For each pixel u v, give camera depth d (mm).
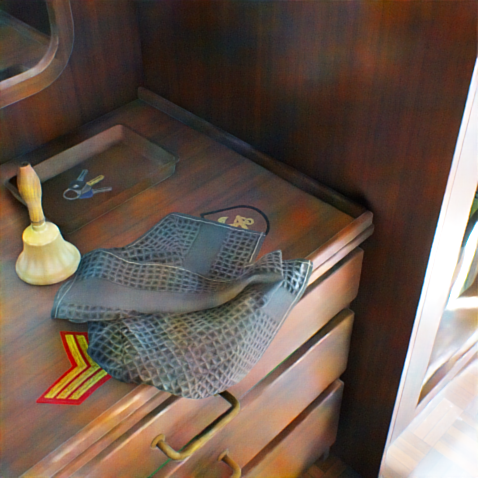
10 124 1059
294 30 904
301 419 1132
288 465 1178
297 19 891
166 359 755
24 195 821
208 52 1051
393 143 878
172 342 773
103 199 962
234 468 939
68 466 693
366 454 1295
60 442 712
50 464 672
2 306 854
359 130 908
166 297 818
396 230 950
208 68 1070
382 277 1018
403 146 869
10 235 953
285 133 1016
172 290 833
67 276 889
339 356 1112
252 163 1073
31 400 751
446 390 1498
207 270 894
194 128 1142
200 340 772
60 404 747
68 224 928
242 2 947
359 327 1118
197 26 1039
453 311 1488
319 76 912
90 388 759
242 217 974
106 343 779
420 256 942
